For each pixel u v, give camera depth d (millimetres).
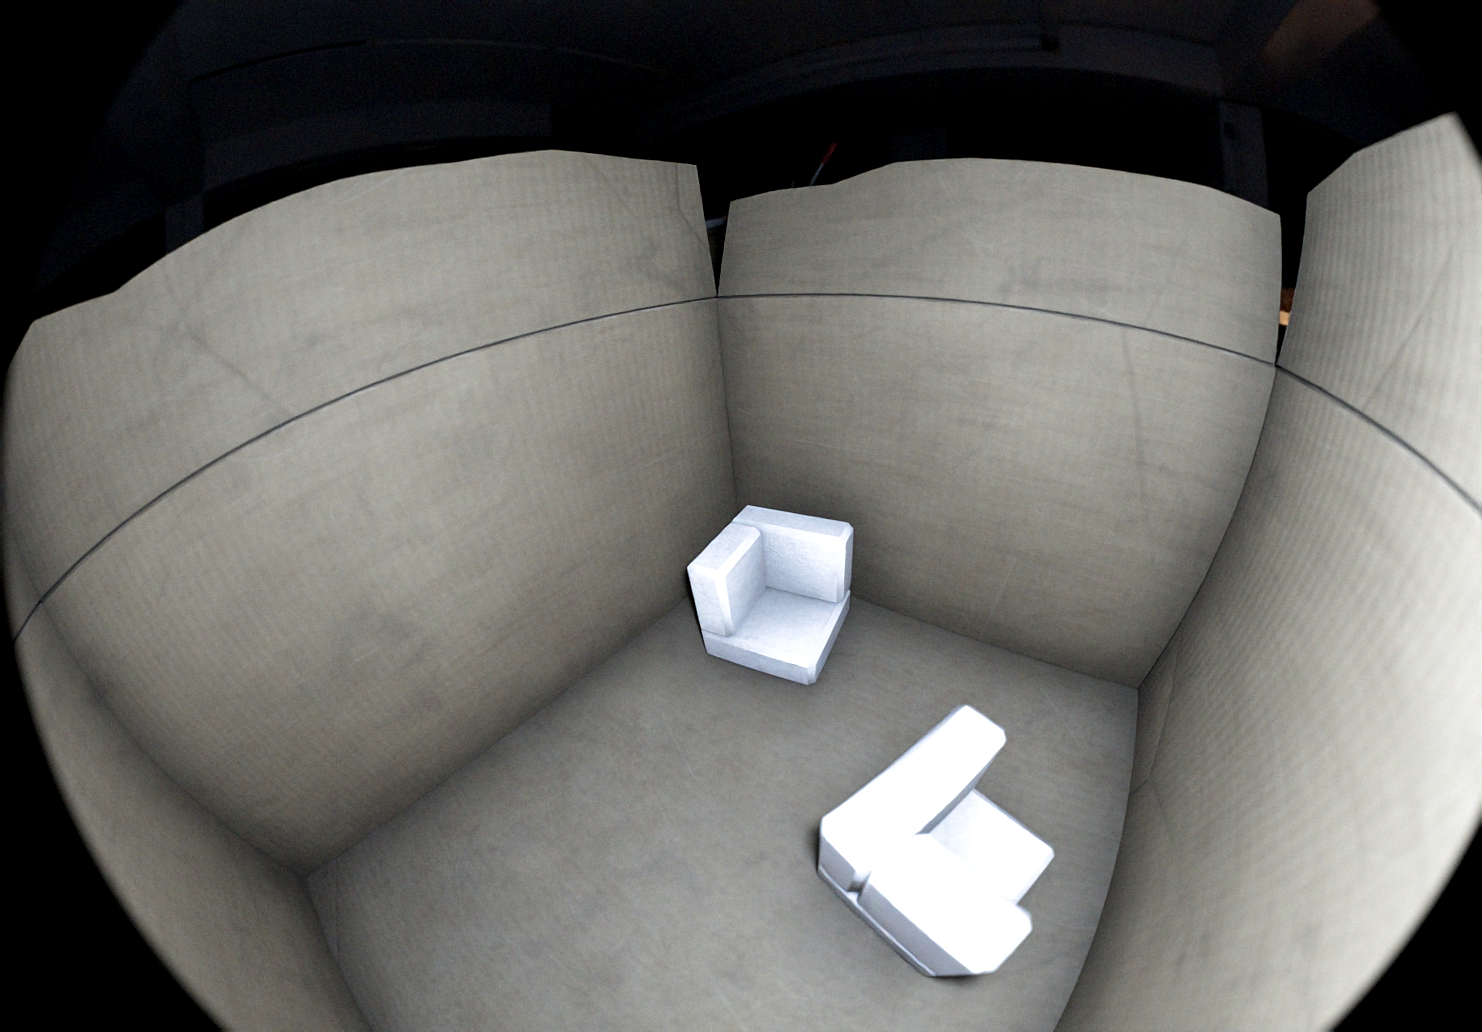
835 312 258
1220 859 60
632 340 259
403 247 135
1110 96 1785
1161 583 196
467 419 186
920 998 96
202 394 69
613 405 261
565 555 255
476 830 168
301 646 121
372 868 120
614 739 240
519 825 177
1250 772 72
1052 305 184
